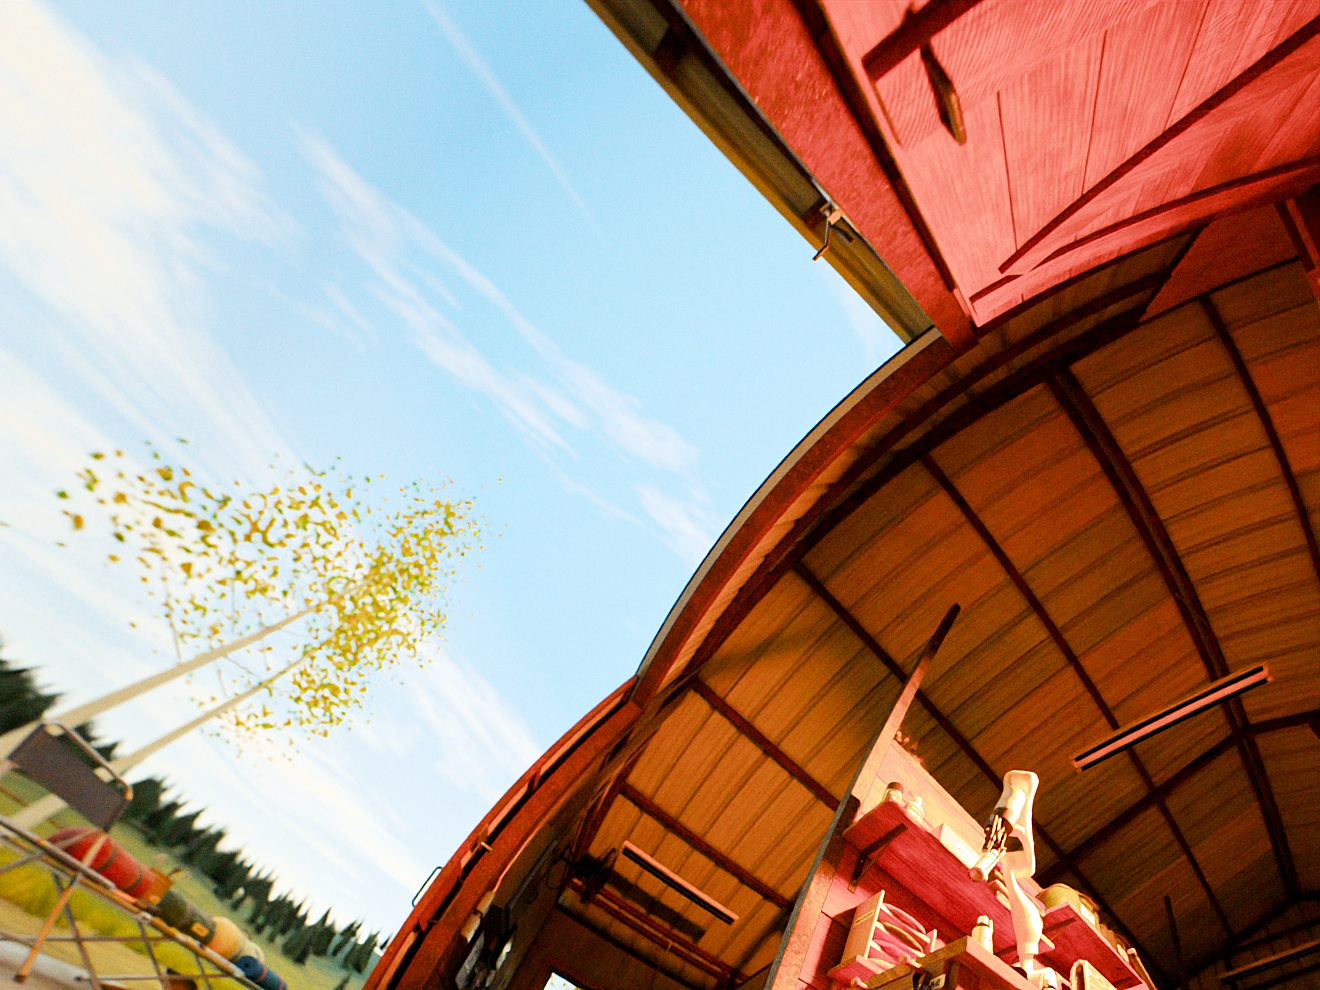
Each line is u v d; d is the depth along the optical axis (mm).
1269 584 3193
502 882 1364
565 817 1811
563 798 1662
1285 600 3268
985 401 1900
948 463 2413
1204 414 2140
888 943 1312
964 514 2689
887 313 910
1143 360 1879
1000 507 2732
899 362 1055
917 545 2766
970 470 2490
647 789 3177
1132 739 2545
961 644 3373
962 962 843
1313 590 3096
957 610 3025
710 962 4457
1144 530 3024
